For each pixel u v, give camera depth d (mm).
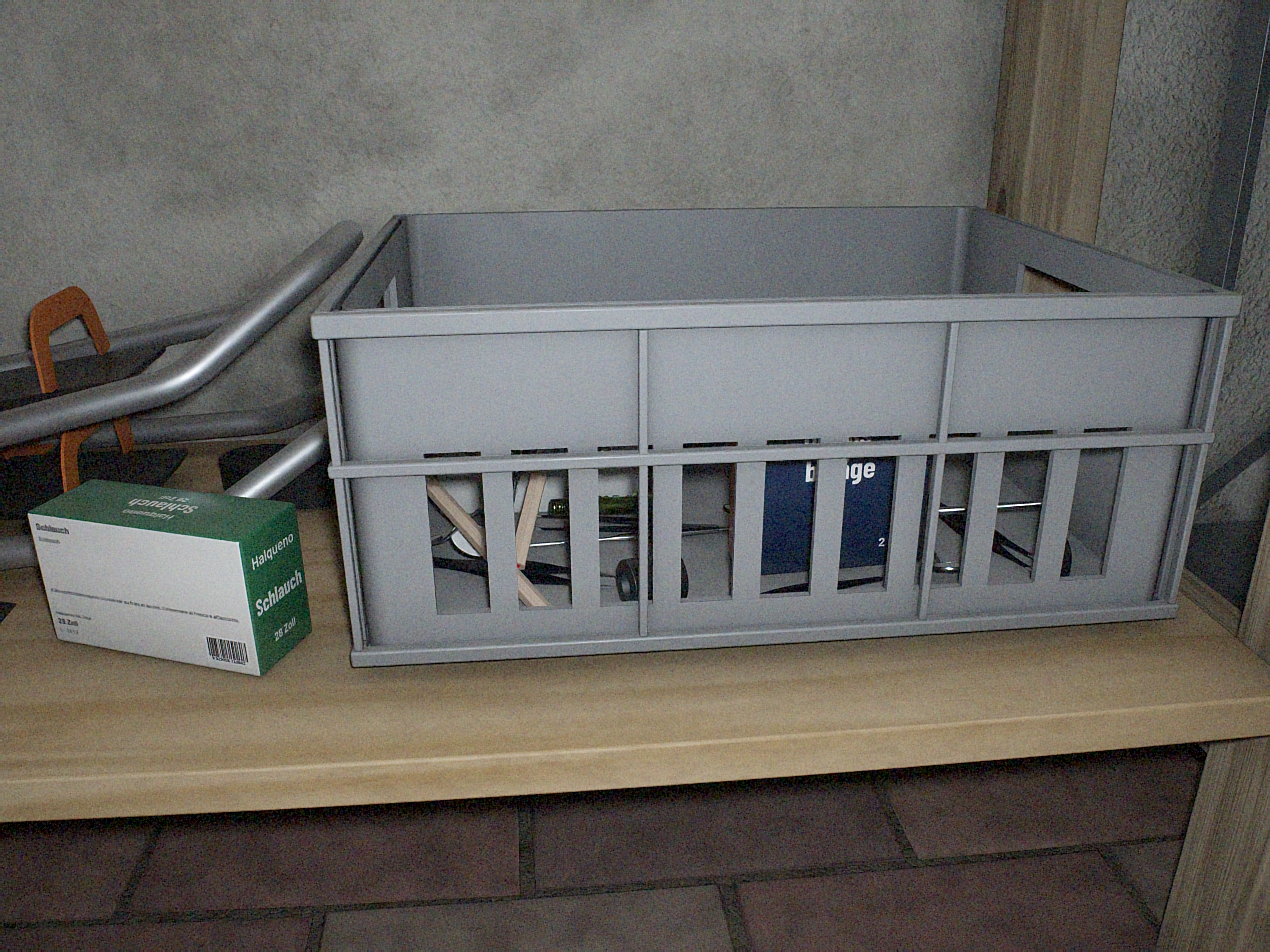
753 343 442
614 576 549
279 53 702
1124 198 805
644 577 472
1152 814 704
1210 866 536
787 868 664
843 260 723
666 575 479
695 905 633
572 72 732
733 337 441
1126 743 460
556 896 642
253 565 464
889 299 437
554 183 757
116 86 699
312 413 732
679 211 699
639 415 444
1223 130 781
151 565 472
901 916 622
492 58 722
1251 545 867
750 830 696
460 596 529
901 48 747
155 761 421
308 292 590
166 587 474
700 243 708
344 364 431
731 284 721
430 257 693
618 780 438
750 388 450
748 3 729
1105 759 761
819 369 450
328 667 489
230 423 749
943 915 622
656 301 435
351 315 415
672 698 465
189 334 731
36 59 691
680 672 485
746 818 707
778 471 528
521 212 692
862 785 738
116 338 729
